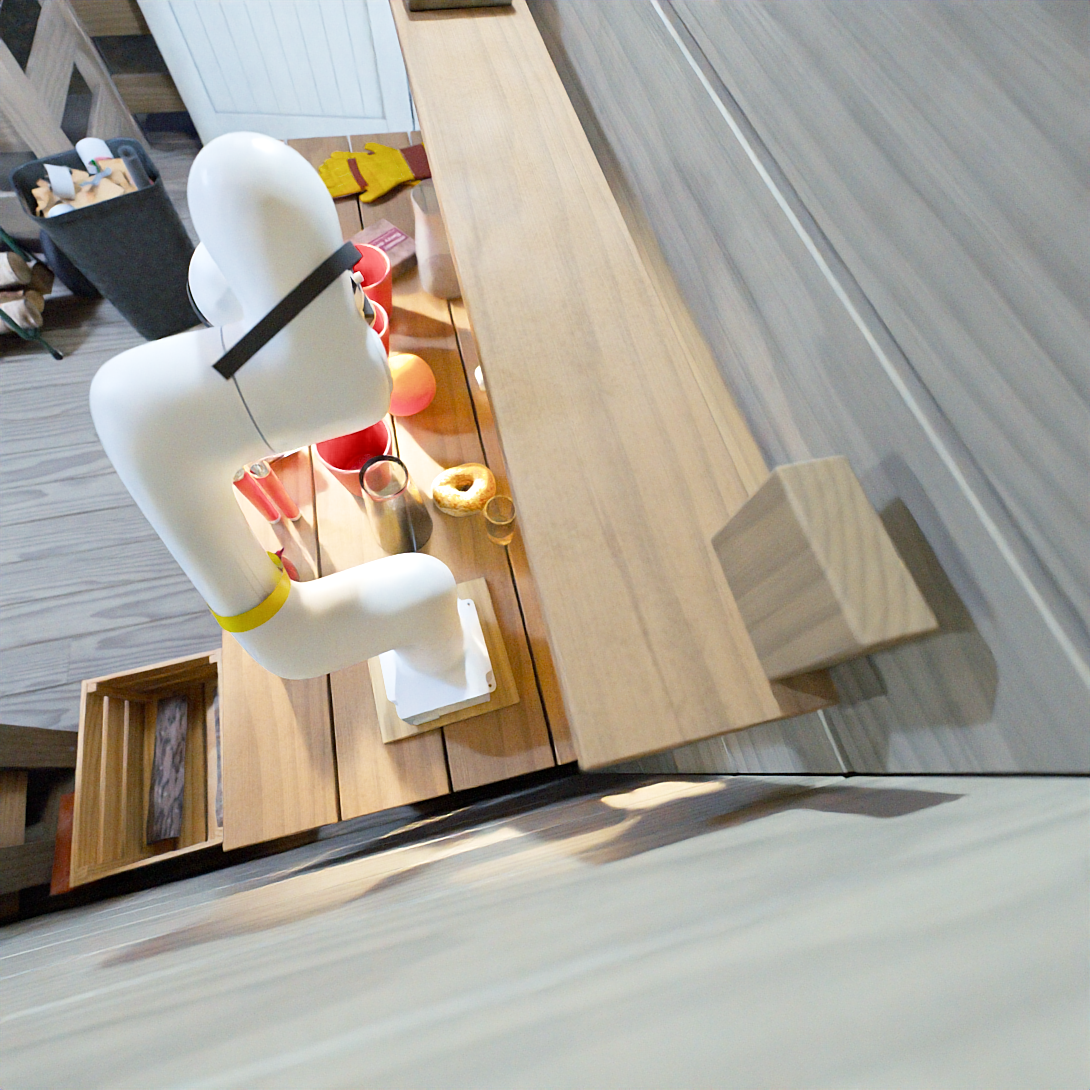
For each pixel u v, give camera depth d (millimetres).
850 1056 83
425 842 606
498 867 327
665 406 349
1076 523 188
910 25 212
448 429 837
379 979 176
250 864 1094
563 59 578
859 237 253
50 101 1764
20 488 1674
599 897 206
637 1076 92
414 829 877
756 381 351
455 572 739
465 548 754
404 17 533
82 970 341
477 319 371
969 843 168
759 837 236
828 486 235
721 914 157
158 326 1902
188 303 1899
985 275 202
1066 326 180
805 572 231
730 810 324
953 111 202
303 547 739
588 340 369
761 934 136
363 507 771
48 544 1605
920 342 233
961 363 217
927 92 210
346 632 409
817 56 258
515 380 350
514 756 645
